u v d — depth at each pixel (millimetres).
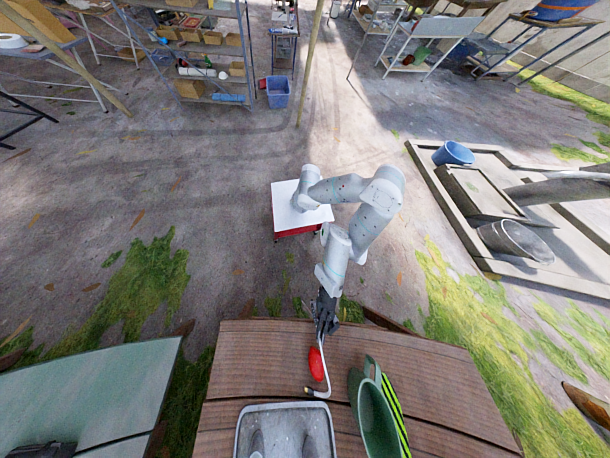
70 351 1163
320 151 2107
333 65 3435
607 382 1303
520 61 3666
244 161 1953
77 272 1355
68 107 2298
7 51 1671
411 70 3045
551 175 1395
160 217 1562
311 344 682
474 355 1250
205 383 1075
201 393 1054
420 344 716
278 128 2299
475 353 1253
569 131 2583
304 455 556
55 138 2017
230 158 1967
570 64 3225
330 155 2080
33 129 2076
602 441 1180
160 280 1318
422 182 1945
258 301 1268
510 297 1446
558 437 1157
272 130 2270
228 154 1998
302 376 643
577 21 2655
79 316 1235
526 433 1140
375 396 615
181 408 1044
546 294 1492
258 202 1681
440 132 2443
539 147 2381
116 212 1580
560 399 1227
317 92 2851
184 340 1162
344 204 1726
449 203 1723
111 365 852
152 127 2178
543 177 2088
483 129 2526
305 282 1344
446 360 706
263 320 708
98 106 2339
